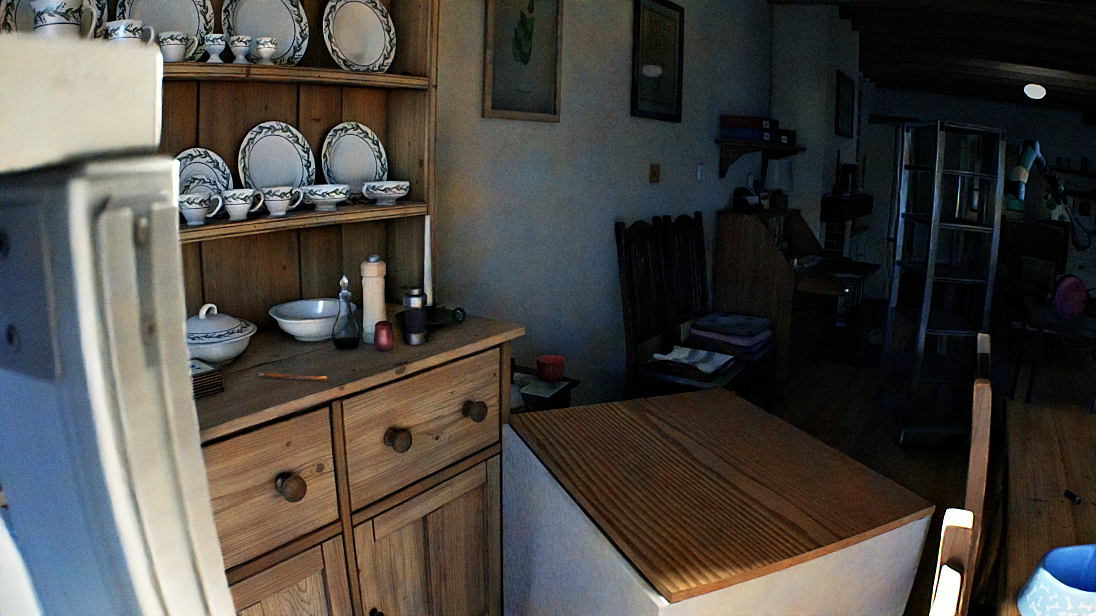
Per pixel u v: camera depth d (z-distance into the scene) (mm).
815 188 4670
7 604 59
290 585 1254
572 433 1559
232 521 1128
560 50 2521
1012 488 1272
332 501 1331
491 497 1788
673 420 1644
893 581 1199
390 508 1477
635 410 1705
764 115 4674
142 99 152
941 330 3109
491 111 2253
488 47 2188
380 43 1749
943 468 3050
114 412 142
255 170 1524
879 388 3696
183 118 1356
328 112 1695
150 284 153
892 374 4515
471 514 1745
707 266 4104
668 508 1226
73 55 124
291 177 1609
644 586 1021
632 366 3055
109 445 141
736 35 4062
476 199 2296
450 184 2181
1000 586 966
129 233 142
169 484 163
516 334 1734
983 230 2977
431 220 1837
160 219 153
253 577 1173
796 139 4684
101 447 140
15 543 369
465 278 2309
